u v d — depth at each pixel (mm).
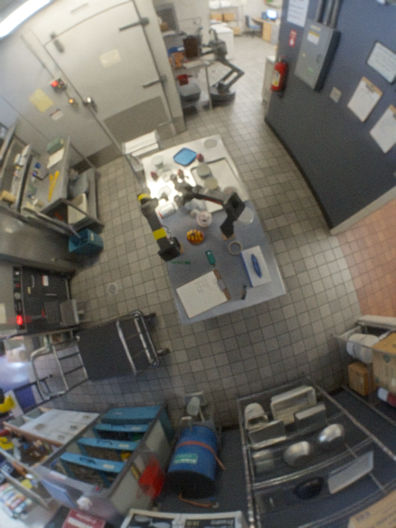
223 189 1222
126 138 2200
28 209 1302
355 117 869
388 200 933
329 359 1669
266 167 2142
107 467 819
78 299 2238
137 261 2184
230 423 1714
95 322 2146
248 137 2262
